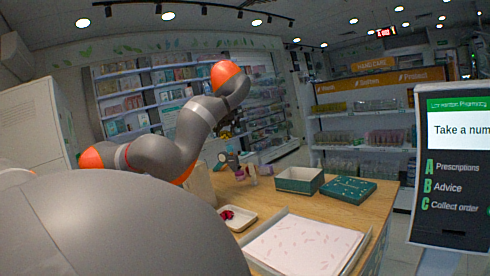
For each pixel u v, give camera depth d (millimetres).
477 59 2965
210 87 3418
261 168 1230
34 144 972
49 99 1035
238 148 4000
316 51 7699
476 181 241
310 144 2303
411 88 1280
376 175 1690
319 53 7674
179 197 92
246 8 2890
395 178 1531
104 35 2432
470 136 246
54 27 1609
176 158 630
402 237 1253
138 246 54
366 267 510
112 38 2513
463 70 3976
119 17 2127
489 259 521
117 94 2414
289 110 4550
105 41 2452
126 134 2510
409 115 1540
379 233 485
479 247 222
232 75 741
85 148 2374
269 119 4513
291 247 541
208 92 3307
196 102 688
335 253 460
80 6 1522
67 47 2098
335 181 849
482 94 204
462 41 2988
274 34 4663
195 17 2885
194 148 693
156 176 621
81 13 1653
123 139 2706
